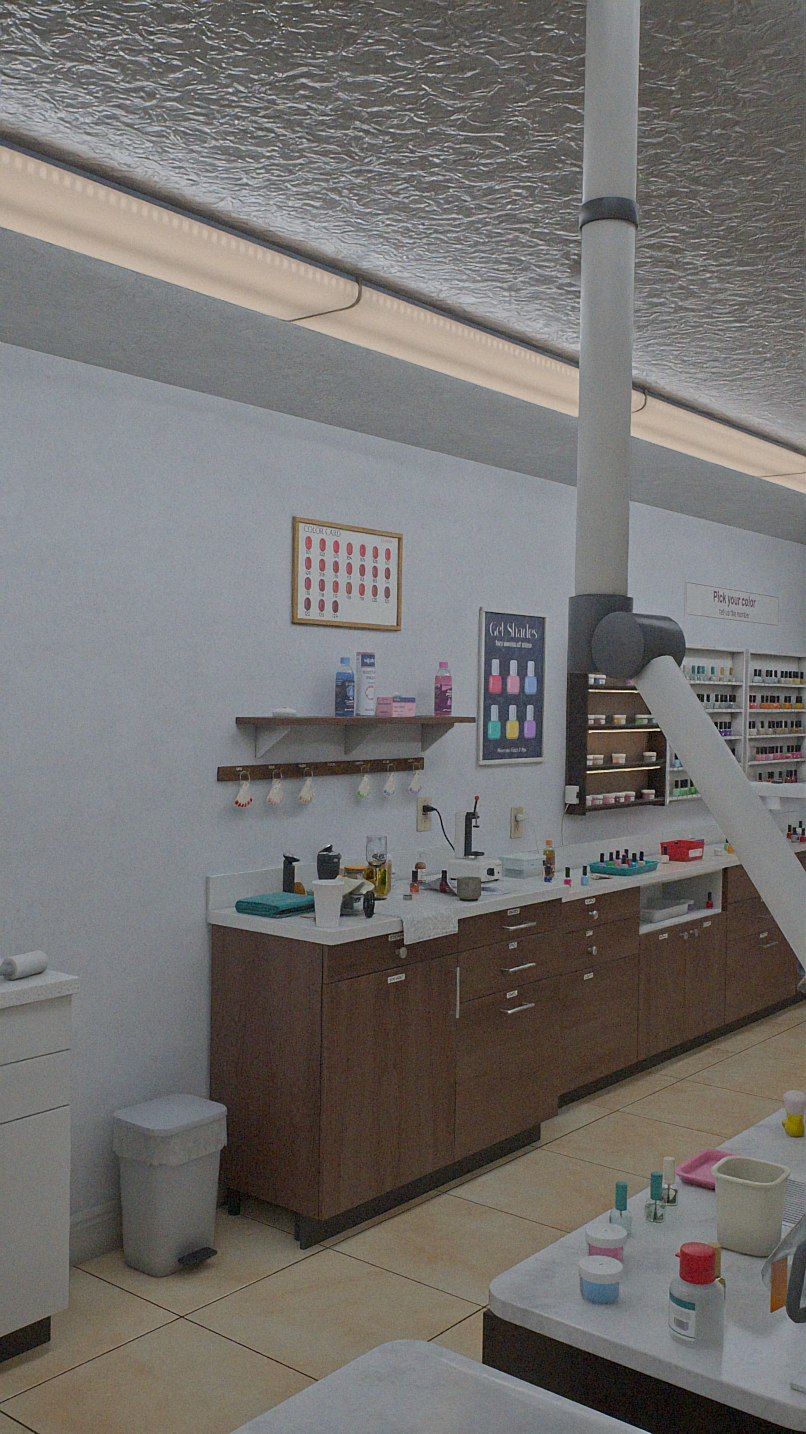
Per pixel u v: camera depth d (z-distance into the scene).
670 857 5.749
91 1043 3.544
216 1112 3.534
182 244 2.362
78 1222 3.506
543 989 4.412
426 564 4.629
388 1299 3.339
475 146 2.049
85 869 3.512
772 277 2.662
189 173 2.176
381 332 2.911
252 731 3.984
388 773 4.447
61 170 2.131
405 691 4.556
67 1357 3.023
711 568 6.380
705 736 1.179
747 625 6.718
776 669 6.985
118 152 2.096
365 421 4.152
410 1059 3.857
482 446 4.539
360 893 3.771
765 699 6.823
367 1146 3.714
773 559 6.948
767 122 1.945
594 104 1.258
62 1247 3.031
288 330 3.116
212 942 3.847
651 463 4.813
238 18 1.670
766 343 3.158
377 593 4.414
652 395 3.699
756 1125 2.424
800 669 7.209
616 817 5.724
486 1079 4.165
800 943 1.095
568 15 1.649
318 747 4.217
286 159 2.112
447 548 4.722
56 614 3.418
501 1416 1.433
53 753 3.422
